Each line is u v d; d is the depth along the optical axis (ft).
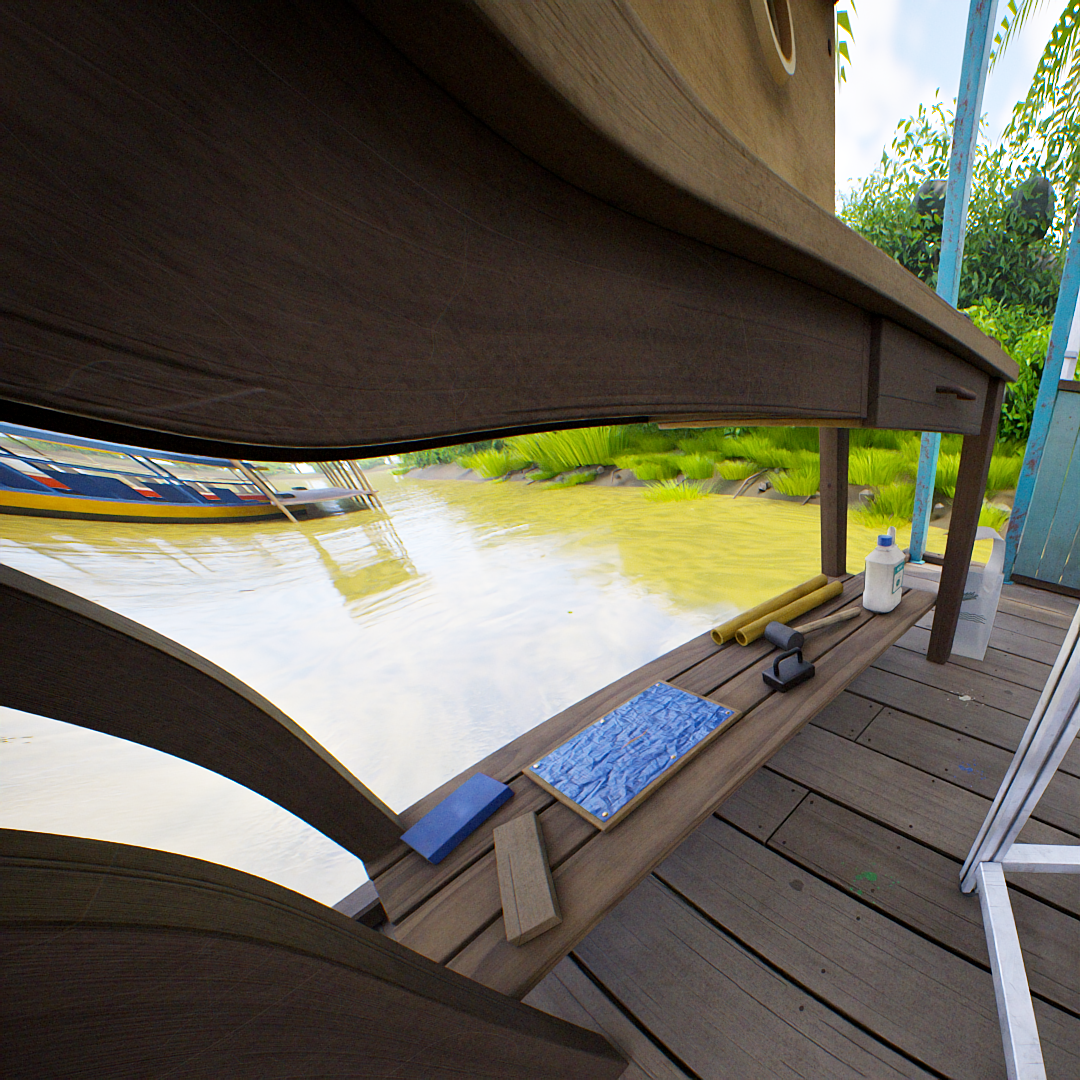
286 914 0.531
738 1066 1.621
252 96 0.336
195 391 0.341
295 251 0.357
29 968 0.357
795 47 1.737
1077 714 1.300
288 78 0.345
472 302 0.465
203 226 0.330
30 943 0.352
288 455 0.964
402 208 0.393
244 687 1.064
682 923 2.117
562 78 0.385
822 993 1.881
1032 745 1.458
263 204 0.344
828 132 2.055
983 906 1.885
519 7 0.357
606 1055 1.430
